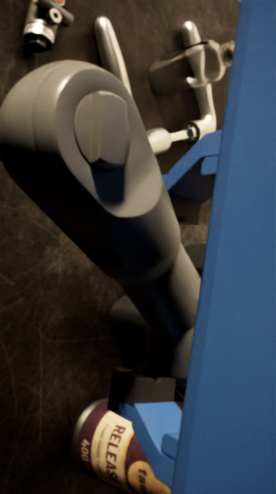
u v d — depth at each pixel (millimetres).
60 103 112
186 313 156
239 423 110
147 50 480
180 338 160
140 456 346
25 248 369
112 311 429
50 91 112
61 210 126
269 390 105
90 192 120
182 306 154
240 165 123
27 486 365
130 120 130
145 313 158
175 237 144
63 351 393
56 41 396
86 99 117
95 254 147
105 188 123
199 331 125
